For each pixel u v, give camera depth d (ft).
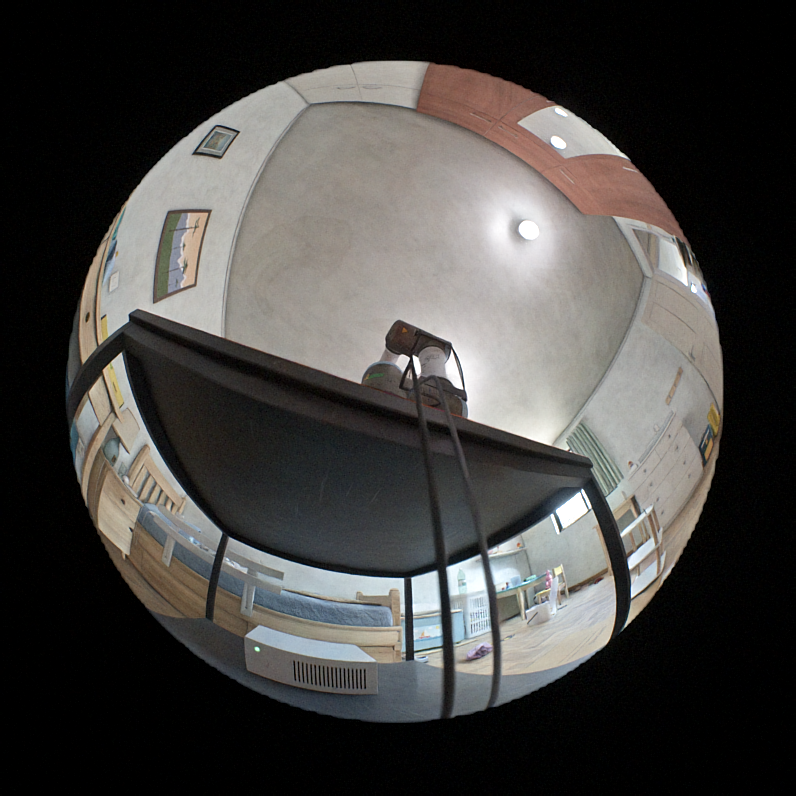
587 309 4.853
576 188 1.925
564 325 5.295
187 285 2.767
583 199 2.136
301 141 2.136
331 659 0.513
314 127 1.822
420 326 5.550
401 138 2.427
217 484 1.015
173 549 1.279
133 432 1.478
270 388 0.533
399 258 4.537
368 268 4.669
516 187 3.048
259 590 1.824
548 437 8.279
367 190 3.462
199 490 1.175
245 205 3.098
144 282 1.314
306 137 2.063
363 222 3.978
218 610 0.937
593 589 1.840
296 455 0.758
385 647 1.589
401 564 2.005
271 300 4.953
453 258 4.500
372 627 1.936
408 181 3.322
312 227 3.942
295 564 4.470
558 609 2.160
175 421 0.689
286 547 1.820
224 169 1.355
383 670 0.730
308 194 3.364
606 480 4.651
